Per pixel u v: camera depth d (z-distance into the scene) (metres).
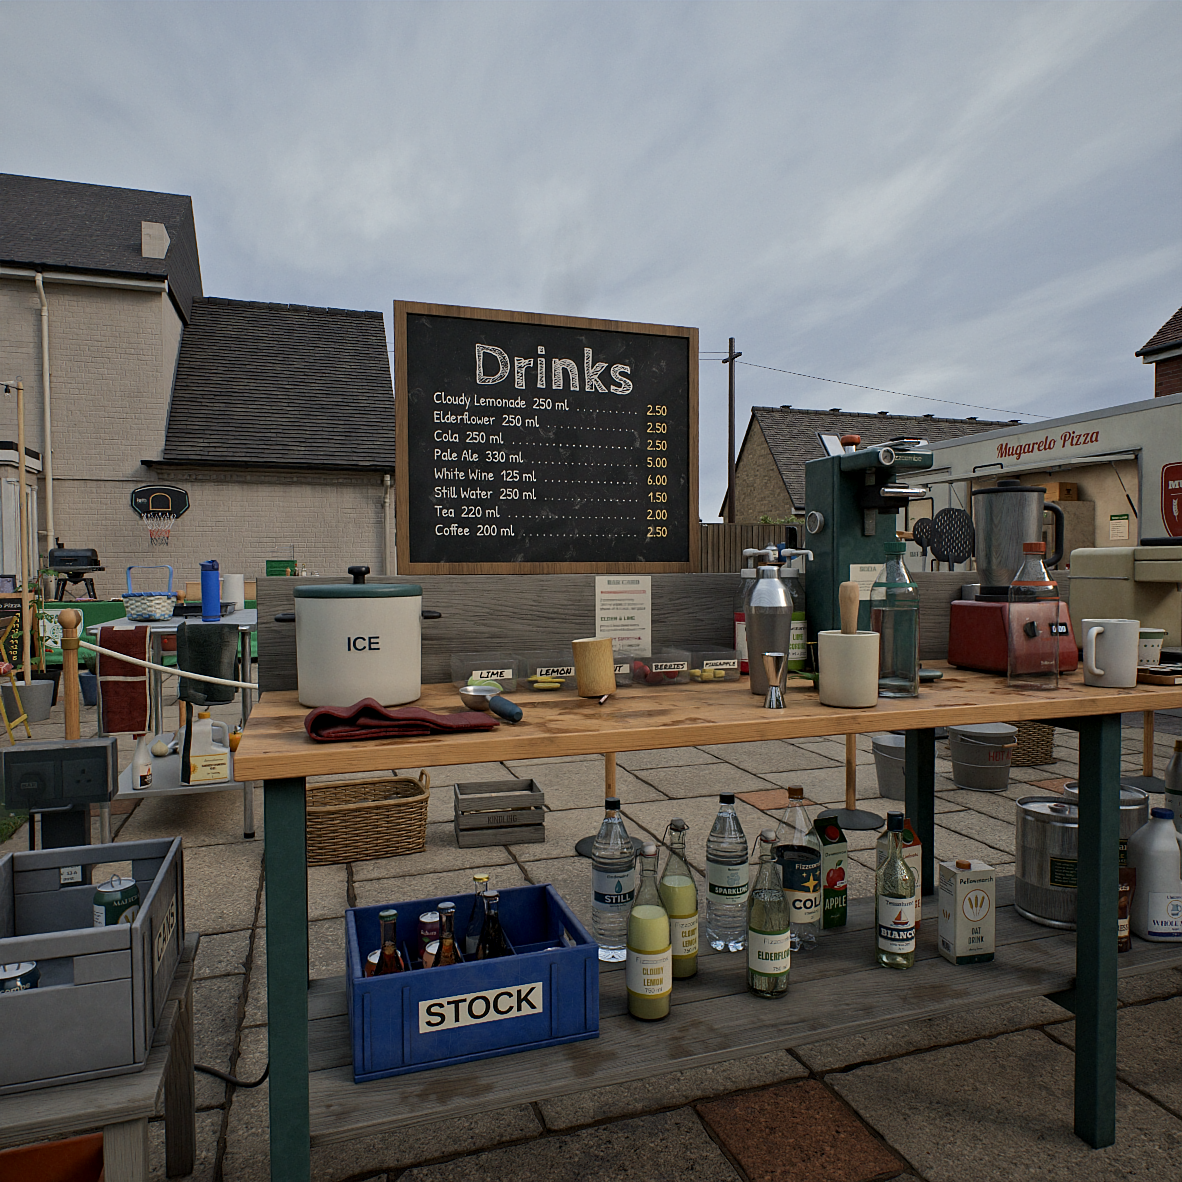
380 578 1.688
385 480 12.729
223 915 2.681
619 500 1.851
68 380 11.620
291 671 1.640
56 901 1.438
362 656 1.397
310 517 12.688
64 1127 1.045
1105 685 1.609
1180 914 1.767
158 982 1.252
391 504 13.057
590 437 1.826
